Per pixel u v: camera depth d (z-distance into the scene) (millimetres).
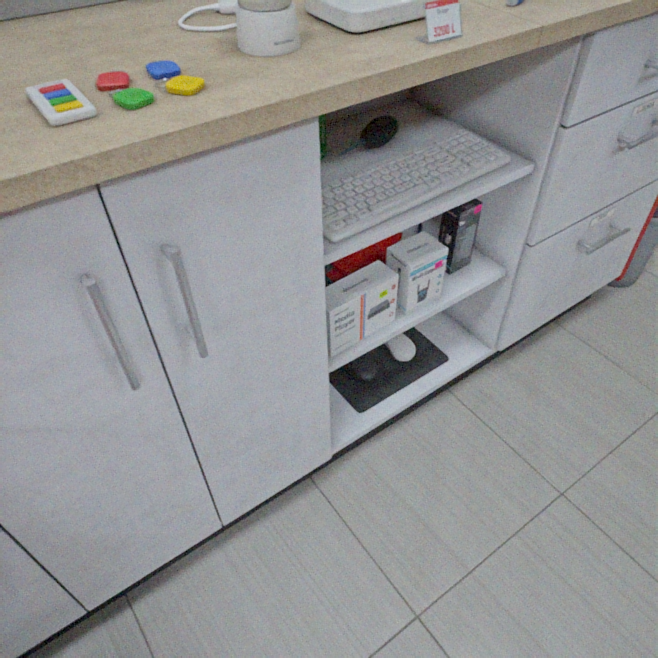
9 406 628
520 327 1413
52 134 522
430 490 1275
